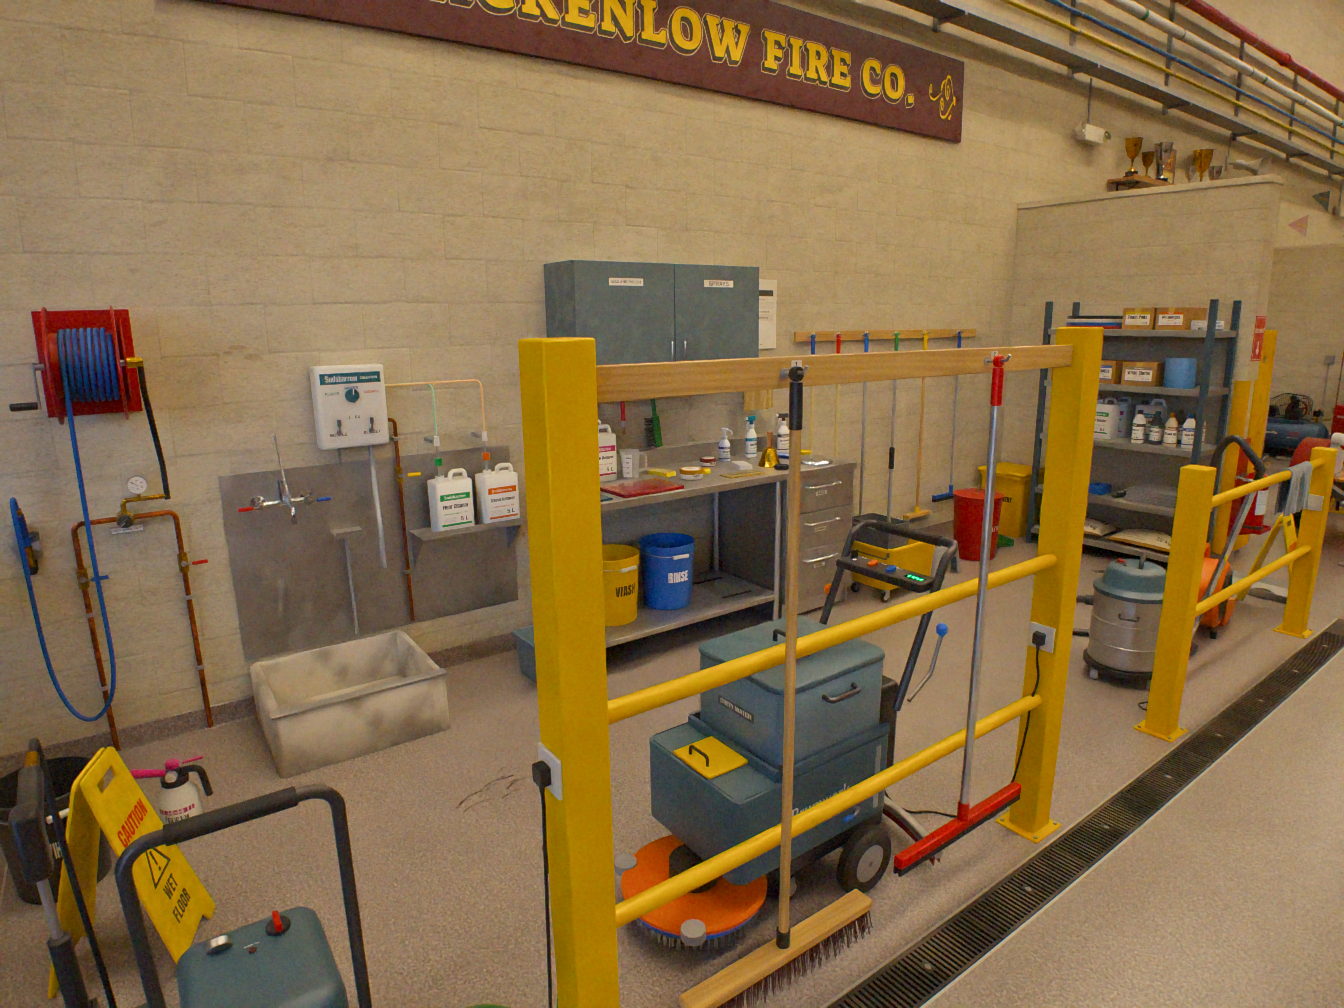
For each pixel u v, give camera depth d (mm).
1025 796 2629
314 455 3482
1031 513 6041
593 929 1539
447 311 3719
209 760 3147
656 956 2152
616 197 4134
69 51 2719
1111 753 3117
